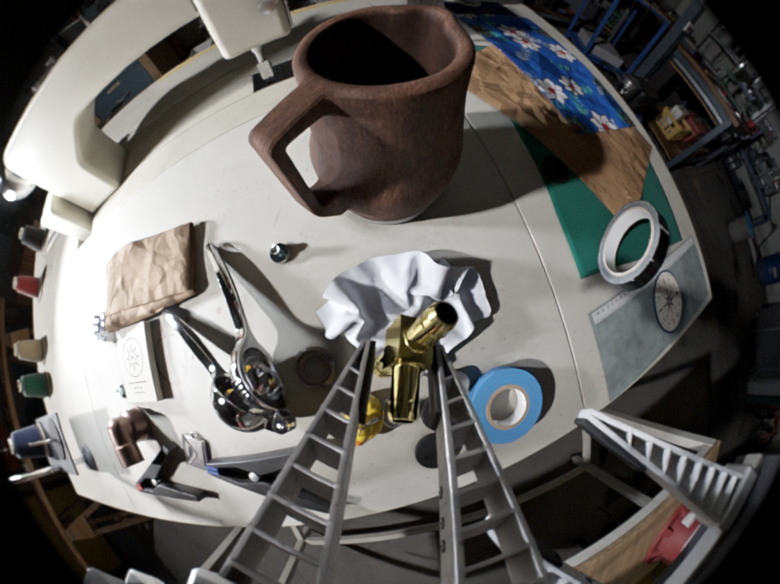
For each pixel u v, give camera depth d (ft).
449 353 0.857
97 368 0.816
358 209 0.722
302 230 0.907
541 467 3.076
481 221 0.915
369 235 0.905
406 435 0.820
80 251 0.902
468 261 0.896
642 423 1.715
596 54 3.694
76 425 0.748
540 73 1.036
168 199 0.931
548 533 2.873
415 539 2.921
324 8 1.141
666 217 0.941
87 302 0.862
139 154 0.979
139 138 0.999
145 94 1.070
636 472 2.971
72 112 0.338
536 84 1.016
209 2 0.383
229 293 0.777
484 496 0.186
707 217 3.734
